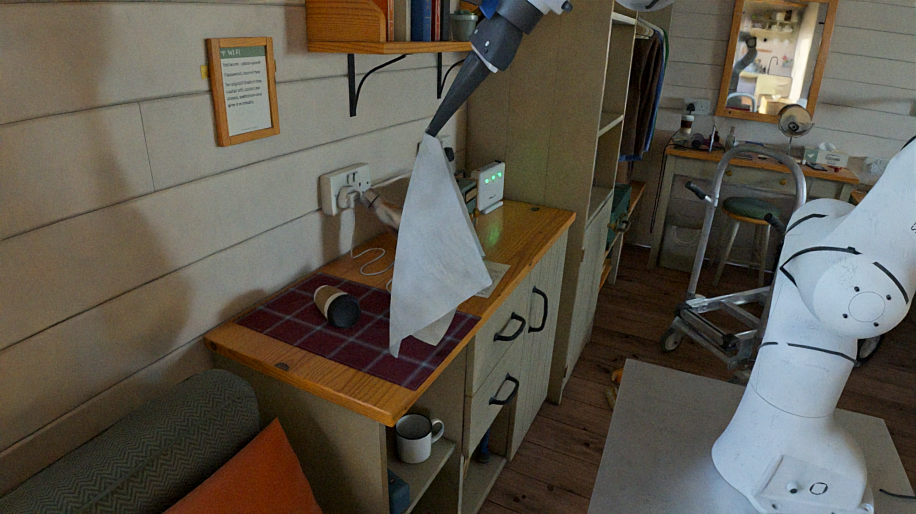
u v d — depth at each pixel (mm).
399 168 1408
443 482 1253
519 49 1548
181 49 755
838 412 804
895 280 446
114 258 731
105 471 573
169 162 783
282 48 940
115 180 708
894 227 466
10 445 632
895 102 2518
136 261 765
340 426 832
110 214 711
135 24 679
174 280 836
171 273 832
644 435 760
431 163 661
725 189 3108
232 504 632
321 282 1117
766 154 1753
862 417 791
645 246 3526
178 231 824
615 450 732
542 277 1447
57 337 672
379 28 909
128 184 728
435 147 648
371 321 976
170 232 811
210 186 864
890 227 468
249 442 737
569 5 553
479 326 1008
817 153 2686
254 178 950
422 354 882
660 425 781
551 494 1568
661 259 3151
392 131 1337
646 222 3414
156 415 662
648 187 3326
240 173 917
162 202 786
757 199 3040
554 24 1474
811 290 499
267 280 1040
